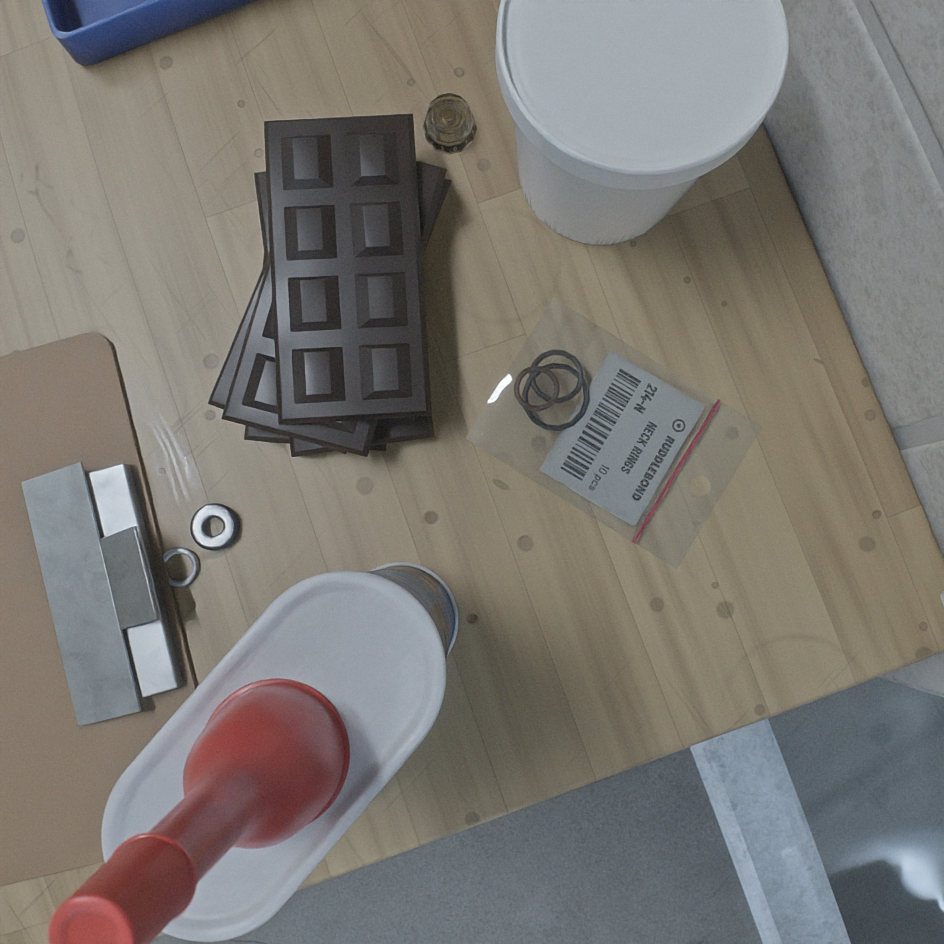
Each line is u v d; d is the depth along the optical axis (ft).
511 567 1.269
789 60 1.226
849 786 4.146
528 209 1.328
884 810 4.132
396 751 0.717
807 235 1.322
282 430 1.205
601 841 4.125
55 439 1.283
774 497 1.279
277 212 1.211
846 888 4.094
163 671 1.221
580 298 1.312
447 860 4.118
